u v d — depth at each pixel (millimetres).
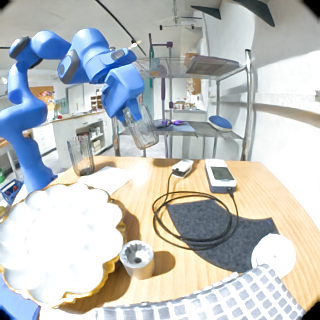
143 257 124
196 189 284
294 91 190
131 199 260
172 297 93
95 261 118
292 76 179
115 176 341
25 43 201
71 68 256
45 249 119
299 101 166
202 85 1499
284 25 103
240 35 369
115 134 499
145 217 215
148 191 284
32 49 249
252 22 236
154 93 4135
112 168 383
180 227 191
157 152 2832
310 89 129
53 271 93
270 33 182
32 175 383
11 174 1876
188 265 131
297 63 139
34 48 238
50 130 2994
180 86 3926
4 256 64
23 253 94
